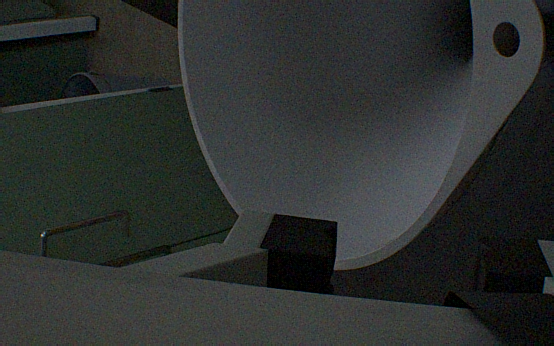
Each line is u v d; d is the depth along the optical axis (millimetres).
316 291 105
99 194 1249
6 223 1117
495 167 387
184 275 92
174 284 70
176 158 1421
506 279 100
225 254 101
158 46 2041
